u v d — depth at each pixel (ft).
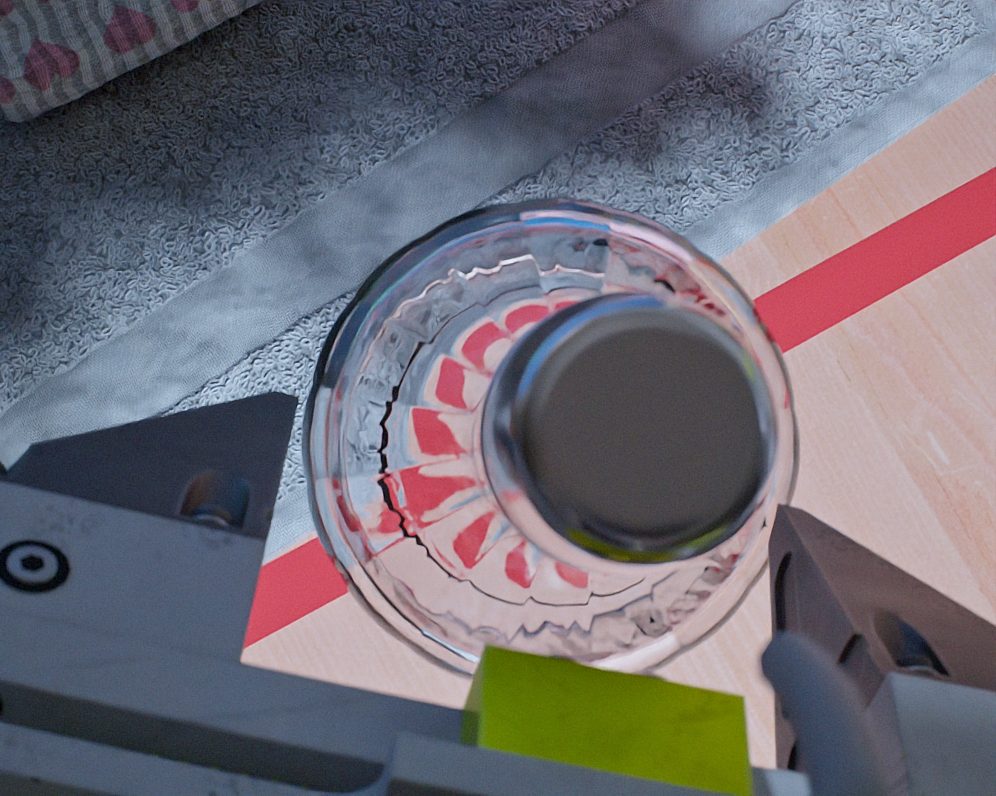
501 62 1.522
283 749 0.565
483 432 0.639
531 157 1.493
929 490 1.405
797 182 1.476
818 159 1.482
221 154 1.506
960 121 1.503
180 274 1.473
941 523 1.396
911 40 1.514
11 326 1.466
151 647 0.582
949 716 0.658
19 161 1.513
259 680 0.583
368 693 0.591
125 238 1.486
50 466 0.674
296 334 1.453
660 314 0.583
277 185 1.495
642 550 0.579
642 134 1.495
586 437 0.578
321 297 1.462
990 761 0.642
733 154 1.486
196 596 0.612
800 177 1.478
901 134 1.490
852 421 1.425
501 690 0.561
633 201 1.477
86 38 1.485
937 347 1.441
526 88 1.513
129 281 1.473
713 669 1.369
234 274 1.471
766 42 1.518
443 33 1.533
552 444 0.577
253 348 1.451
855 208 1.482
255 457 0.747
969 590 1.379
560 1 1.538
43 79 1.480
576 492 0.577
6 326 1.466
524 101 1.509
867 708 0.684
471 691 0.583
